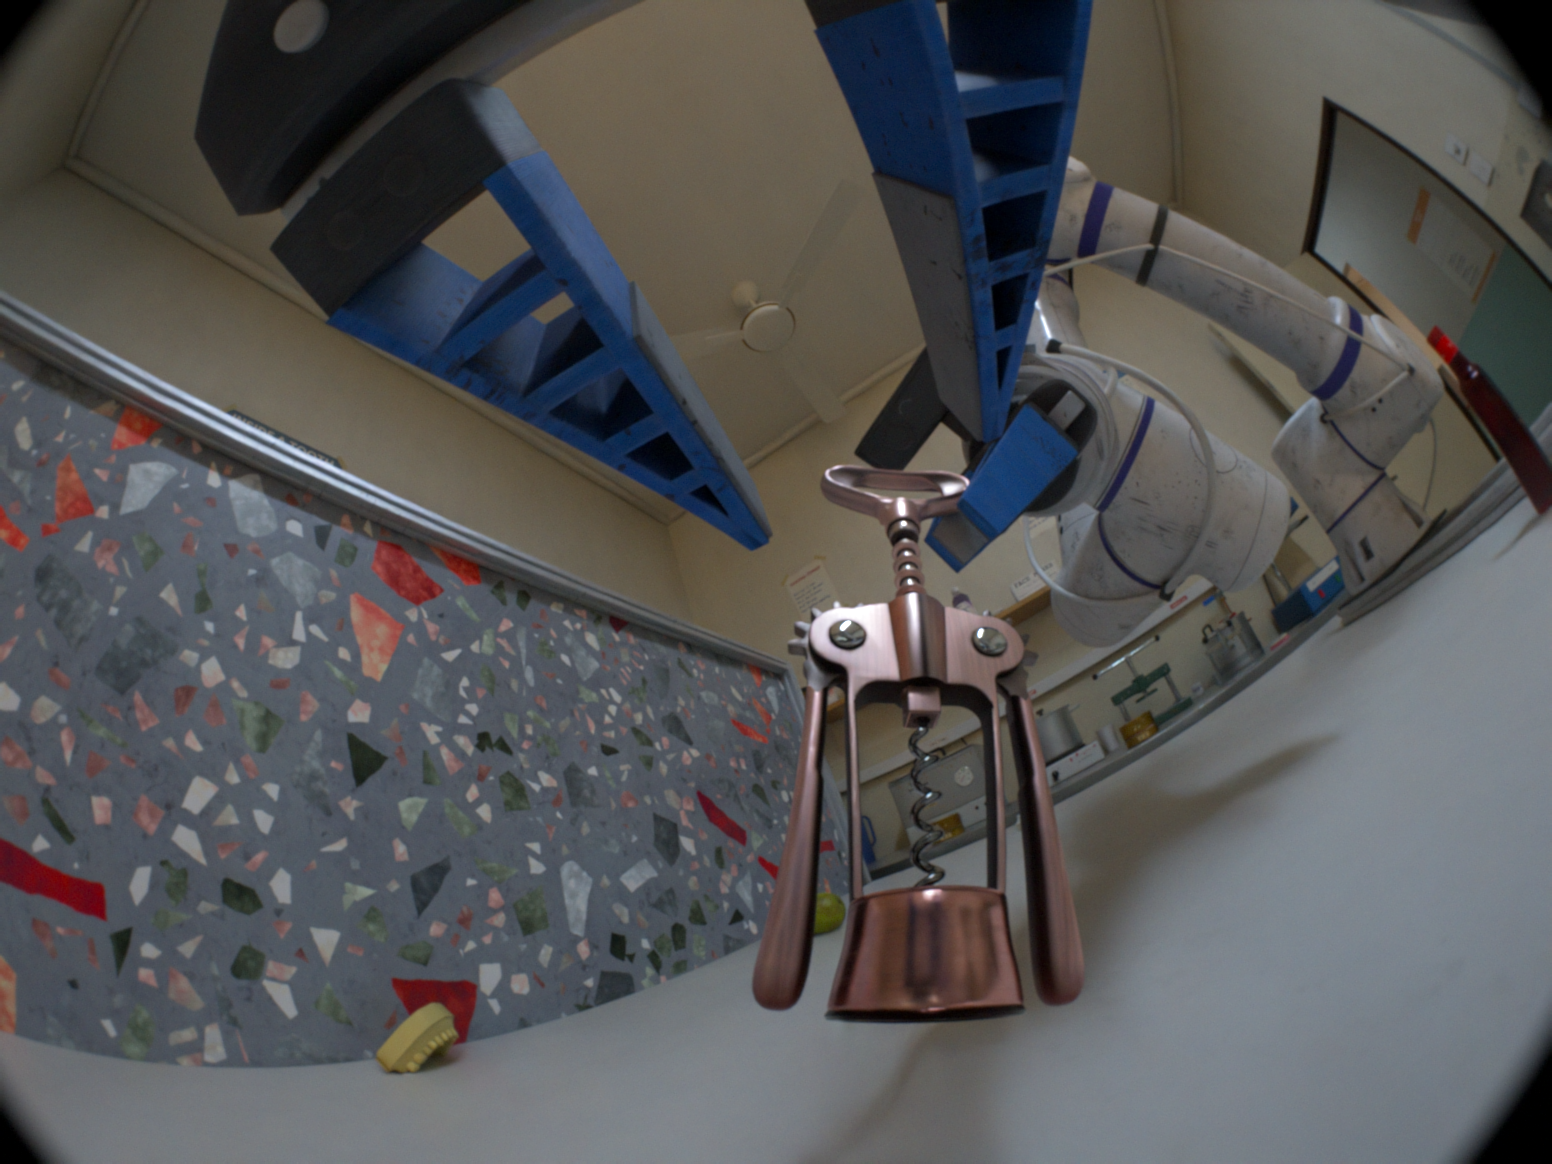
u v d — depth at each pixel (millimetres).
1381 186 835
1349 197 1144
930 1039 172
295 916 256
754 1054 221
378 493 530
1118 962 156
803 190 1597
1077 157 1575
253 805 276
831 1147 106
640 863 635
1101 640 438
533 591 748
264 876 252
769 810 978
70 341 159
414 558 575
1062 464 190
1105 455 256
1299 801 171
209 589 313
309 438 1134
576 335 64
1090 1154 55
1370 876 71
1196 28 763
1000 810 98
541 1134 136
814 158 1491
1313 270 1125
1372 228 1110
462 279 63
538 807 554
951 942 69
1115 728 1523
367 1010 256
